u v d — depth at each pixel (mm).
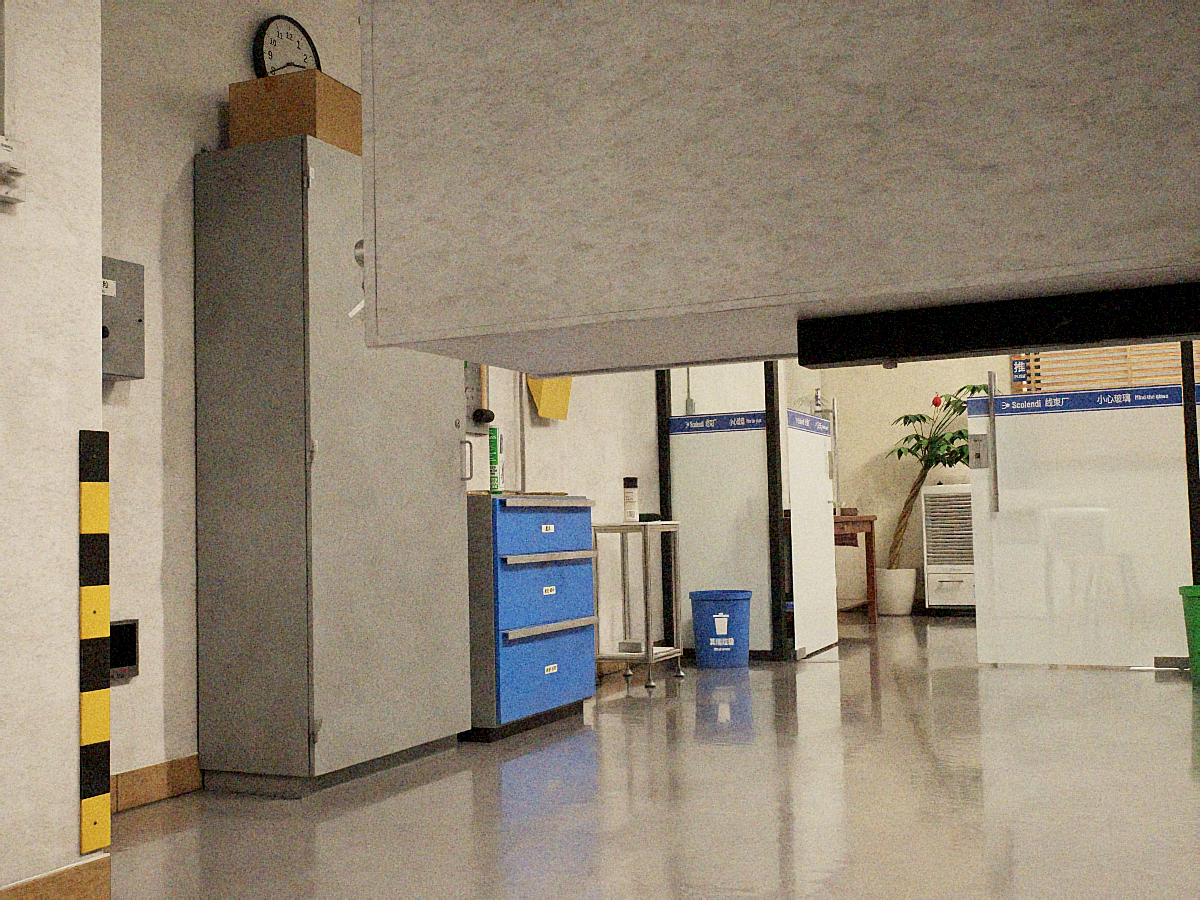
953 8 745
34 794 2278
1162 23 695
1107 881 2423
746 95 799
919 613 9107
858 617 8887
